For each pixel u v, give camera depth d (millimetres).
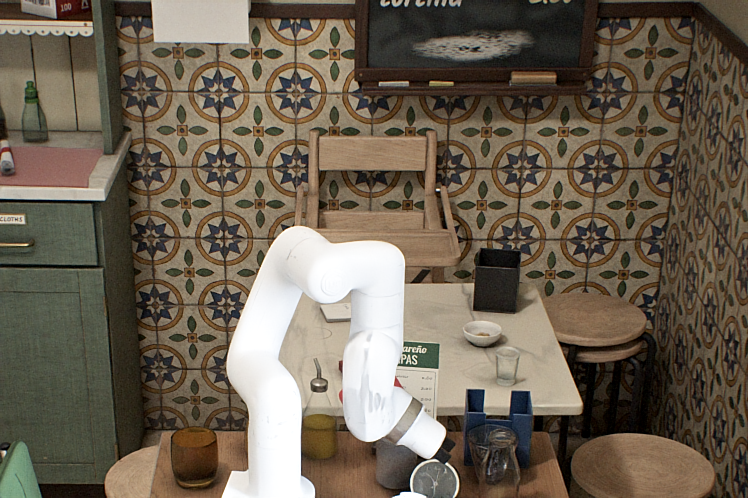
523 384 2652
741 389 3029
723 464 3162
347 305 2971
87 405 3462
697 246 3404
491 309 2954
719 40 3210
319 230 3281
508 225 3717
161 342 3887
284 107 3575
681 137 3580
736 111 3102
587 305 3604
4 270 3293
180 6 3320
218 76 3540
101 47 3294
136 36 3497
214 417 3996
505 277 2915
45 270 3292
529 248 3746
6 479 2187
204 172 3657
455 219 3710
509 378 2675
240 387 2050
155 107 3579
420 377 2342
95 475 3553
